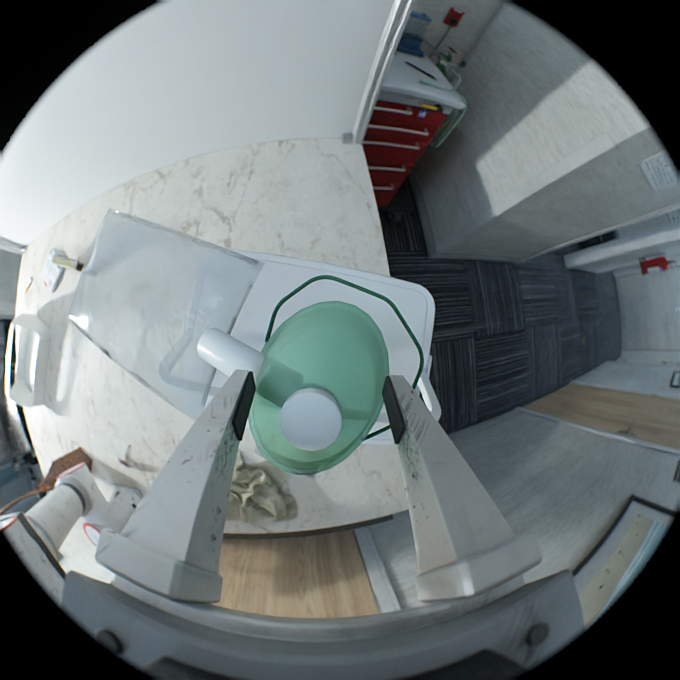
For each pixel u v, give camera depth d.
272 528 0.556
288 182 0.566
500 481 0.837
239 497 0.529
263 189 0.558
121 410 0.503
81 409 0.476
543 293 1.641
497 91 0.473
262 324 0.289
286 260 0.292
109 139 0.291
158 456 0.517
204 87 0.288
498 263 1.564
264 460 0.557
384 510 0.598
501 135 0.599
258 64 0.268
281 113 0.449
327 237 0.579
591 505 0.405
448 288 1.498
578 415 1.086
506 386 1.568
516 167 0.610
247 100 0.375
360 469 0.588
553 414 1.264
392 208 1.266
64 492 0.223
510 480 0.813
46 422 0.436
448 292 1.498
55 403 0.452
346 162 0.586
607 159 0.242
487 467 0.985
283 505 0.532
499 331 1.557
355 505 0.587
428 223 1.391
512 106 0.459
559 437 0.963
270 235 0.561
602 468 0.534
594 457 0.636
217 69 0.248
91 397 0.485
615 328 1.932
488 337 1.541
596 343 1.810
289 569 0.572
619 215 0.498
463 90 0.638
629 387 1.007
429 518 0.059
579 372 1.739
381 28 0.187
